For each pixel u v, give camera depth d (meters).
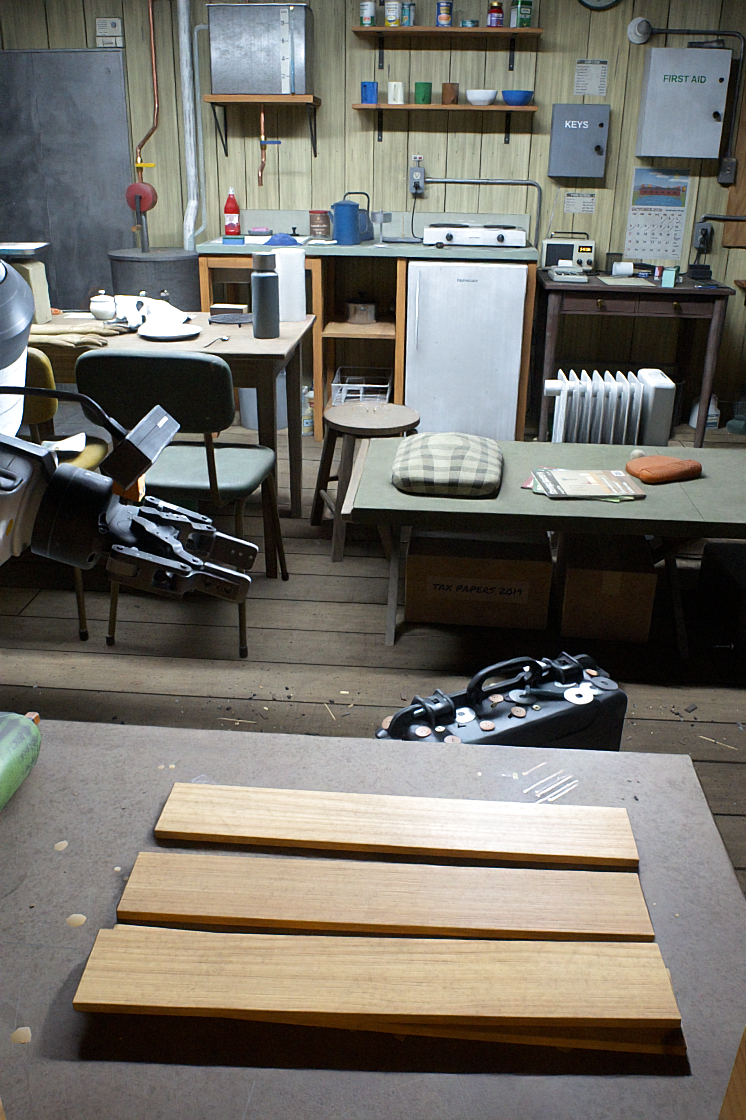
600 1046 0.580
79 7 4.233
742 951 0.656
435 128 4.339
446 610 2.697
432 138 4.358
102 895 0.700
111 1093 0.549
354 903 0.686
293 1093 0.552
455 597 2.676
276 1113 0.540
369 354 4.805
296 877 0.710
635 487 2.551
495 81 4.237
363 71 4.262
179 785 0.811
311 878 0.709
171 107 4.386
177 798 0.795
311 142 4.421
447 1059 0.575
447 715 1.636
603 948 0.637
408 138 4.368
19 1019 0.596
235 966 0.619
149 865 0.719
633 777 0.843
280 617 2.747
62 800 0.803
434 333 4.085
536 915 0.676
